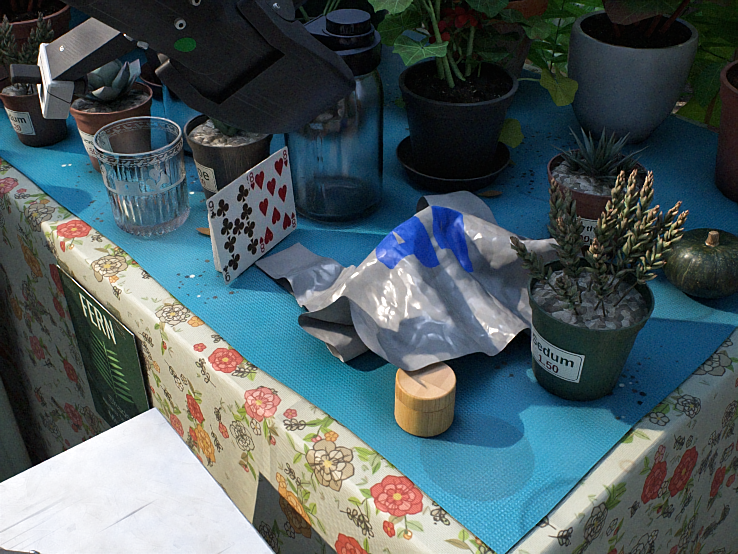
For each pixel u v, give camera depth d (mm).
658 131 993
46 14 1012
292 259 767
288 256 771
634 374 643
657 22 892
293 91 533
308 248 788
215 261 747
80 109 869
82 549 521
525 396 623
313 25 751
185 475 569
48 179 897
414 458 573
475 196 800
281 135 987
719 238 710
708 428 648
